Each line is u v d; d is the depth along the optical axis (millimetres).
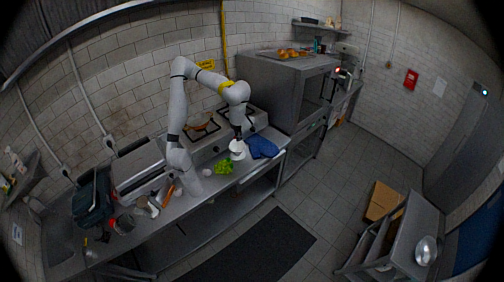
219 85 550
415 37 1123
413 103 1666
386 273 584
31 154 354
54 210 511
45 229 394
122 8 451
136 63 774
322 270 1099
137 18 609
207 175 920
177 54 933
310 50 1641
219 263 1217
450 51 682
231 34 1106
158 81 947
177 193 799
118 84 756
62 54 368
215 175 948
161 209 762
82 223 513
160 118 1102
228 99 543
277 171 1427
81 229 551
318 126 1607
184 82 1090
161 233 1225
